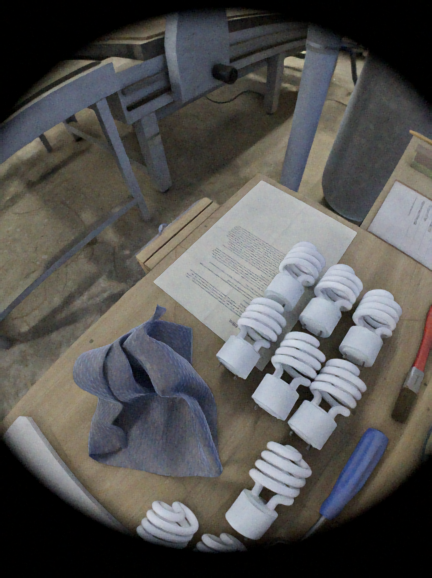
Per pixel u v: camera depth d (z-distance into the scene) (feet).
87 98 2.676
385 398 0.940
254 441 0.889
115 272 4.472
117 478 0.826
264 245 1.311
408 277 1.205
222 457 0.865
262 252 1.290
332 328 0.959
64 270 4.520
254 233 1.350
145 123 3.892
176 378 0.823
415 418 0.891
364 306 1.001
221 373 1.013
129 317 1.136
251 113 7.010
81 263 4.585
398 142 2.692
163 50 3.244
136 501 0.787
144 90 3.484
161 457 0.849
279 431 0.903
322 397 0.942
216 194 5.360
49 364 3.684
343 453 0.853
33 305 4.182
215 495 0.802
